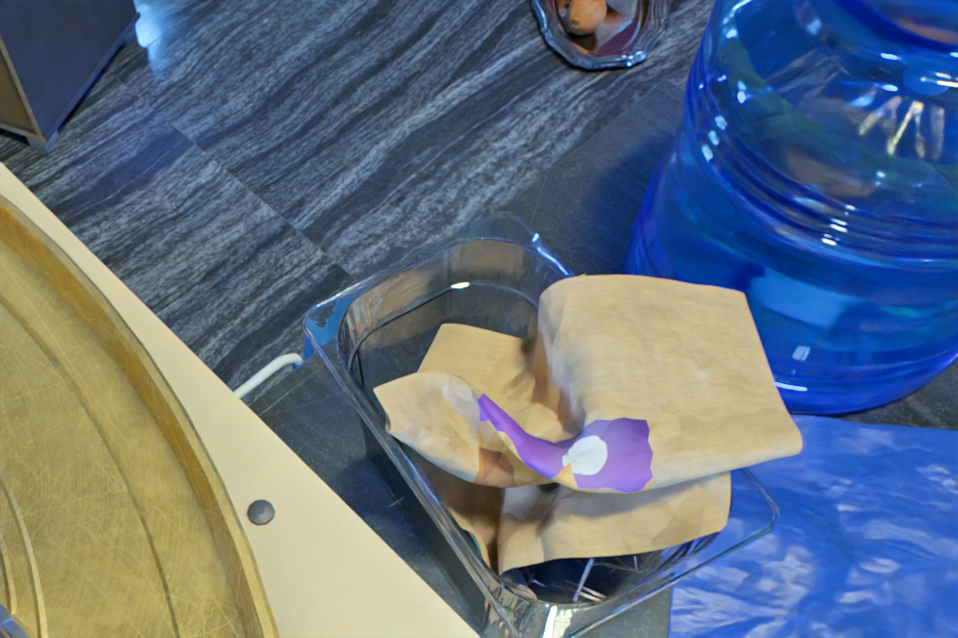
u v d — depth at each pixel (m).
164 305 1.829
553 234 0.767
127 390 0.284
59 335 0.297
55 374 0.291
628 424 0.519
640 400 0.525
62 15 1.885
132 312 0.300
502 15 1.972
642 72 1.852
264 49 2.050
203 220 1.894
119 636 0.254
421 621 0.246
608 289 0.560
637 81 1.846
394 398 0.556
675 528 0.526
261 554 0.261
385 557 0.254
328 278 1.788
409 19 2.012
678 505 0.528
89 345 0.293
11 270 0.310
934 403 0.660
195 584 0.256
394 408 0.550
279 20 2.077
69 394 0.287
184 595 0.256
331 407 0.739
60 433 0.283
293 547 0.260
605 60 1.840
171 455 0.272
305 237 1.835
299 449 0.730
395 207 1.826
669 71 1.842
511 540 0.604
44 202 1.986
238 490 0.270
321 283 1.786
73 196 1.978
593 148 0.793
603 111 1.831
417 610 0.247
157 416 0.274
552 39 1.887
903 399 0.664
